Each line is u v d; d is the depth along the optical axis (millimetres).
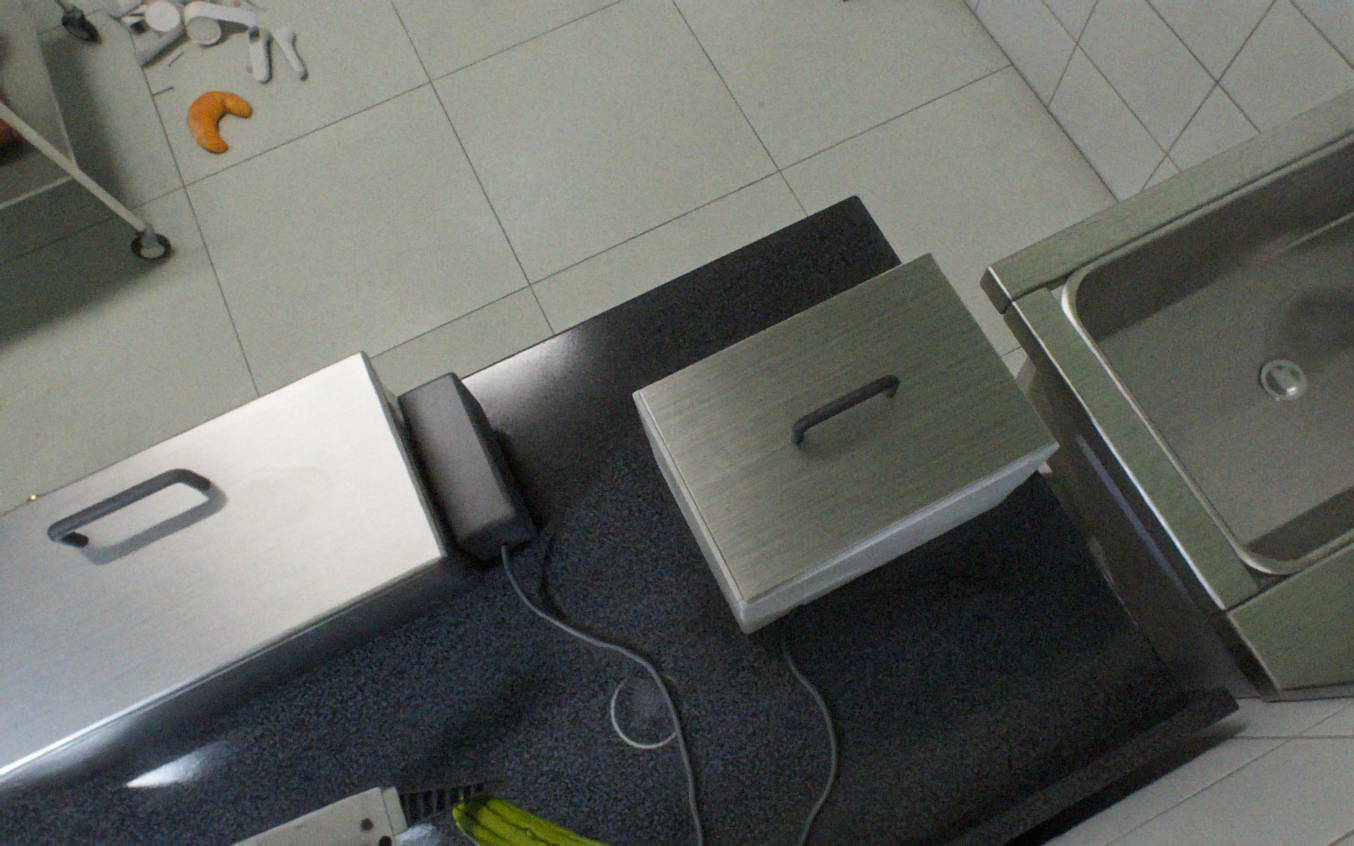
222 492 717
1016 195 1949
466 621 844
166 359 1907
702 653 825
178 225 2013
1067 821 748
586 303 1908
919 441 679
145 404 1875
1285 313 1133
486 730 811
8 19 1836
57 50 2190
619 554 858
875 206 1955
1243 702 830
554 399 912
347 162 2049
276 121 2094
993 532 850
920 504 663
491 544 792
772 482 673
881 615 830
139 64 2149
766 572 651
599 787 792
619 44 2125
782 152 2009
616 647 824
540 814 787
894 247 1921
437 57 2135
